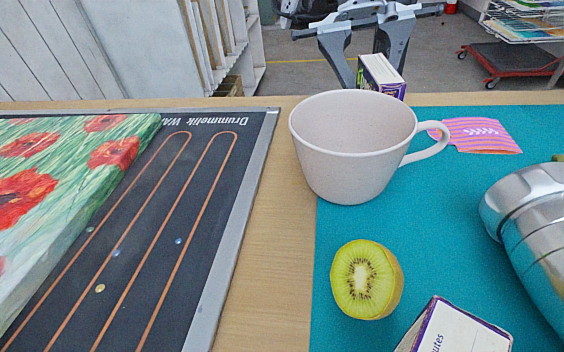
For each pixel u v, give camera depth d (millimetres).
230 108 383
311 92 2400
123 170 288
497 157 268
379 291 150
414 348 95
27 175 275
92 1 1149
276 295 186
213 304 179
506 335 95
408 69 2577
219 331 172
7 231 220
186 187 267
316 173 207
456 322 99
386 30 316
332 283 170
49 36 1039
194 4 1315
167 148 321
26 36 960
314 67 2822
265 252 212
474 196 234
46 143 320
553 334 155
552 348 150
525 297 171
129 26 1198
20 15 940
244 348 164
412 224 219
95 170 271
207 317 174
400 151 186
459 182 248
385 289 148
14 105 477
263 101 403
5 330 178
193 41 1333
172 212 243
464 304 171
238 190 258
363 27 337
